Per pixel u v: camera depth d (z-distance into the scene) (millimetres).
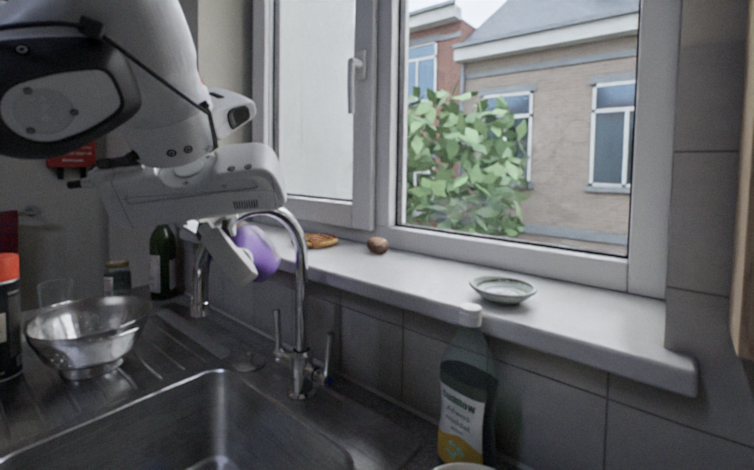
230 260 451
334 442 568
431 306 569
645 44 577
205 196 426
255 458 691
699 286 401
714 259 393
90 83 267
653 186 576
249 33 1247
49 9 253
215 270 1073
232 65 1205
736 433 385
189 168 415
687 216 406
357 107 932
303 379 667
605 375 460
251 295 957
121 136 1575
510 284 600
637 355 407
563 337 452
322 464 580
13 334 723
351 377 738
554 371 497
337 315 758
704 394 401
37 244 1545
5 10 250
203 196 425
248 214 577
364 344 714
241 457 720
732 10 384
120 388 701
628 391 445
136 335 774
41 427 595
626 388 446
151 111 325
